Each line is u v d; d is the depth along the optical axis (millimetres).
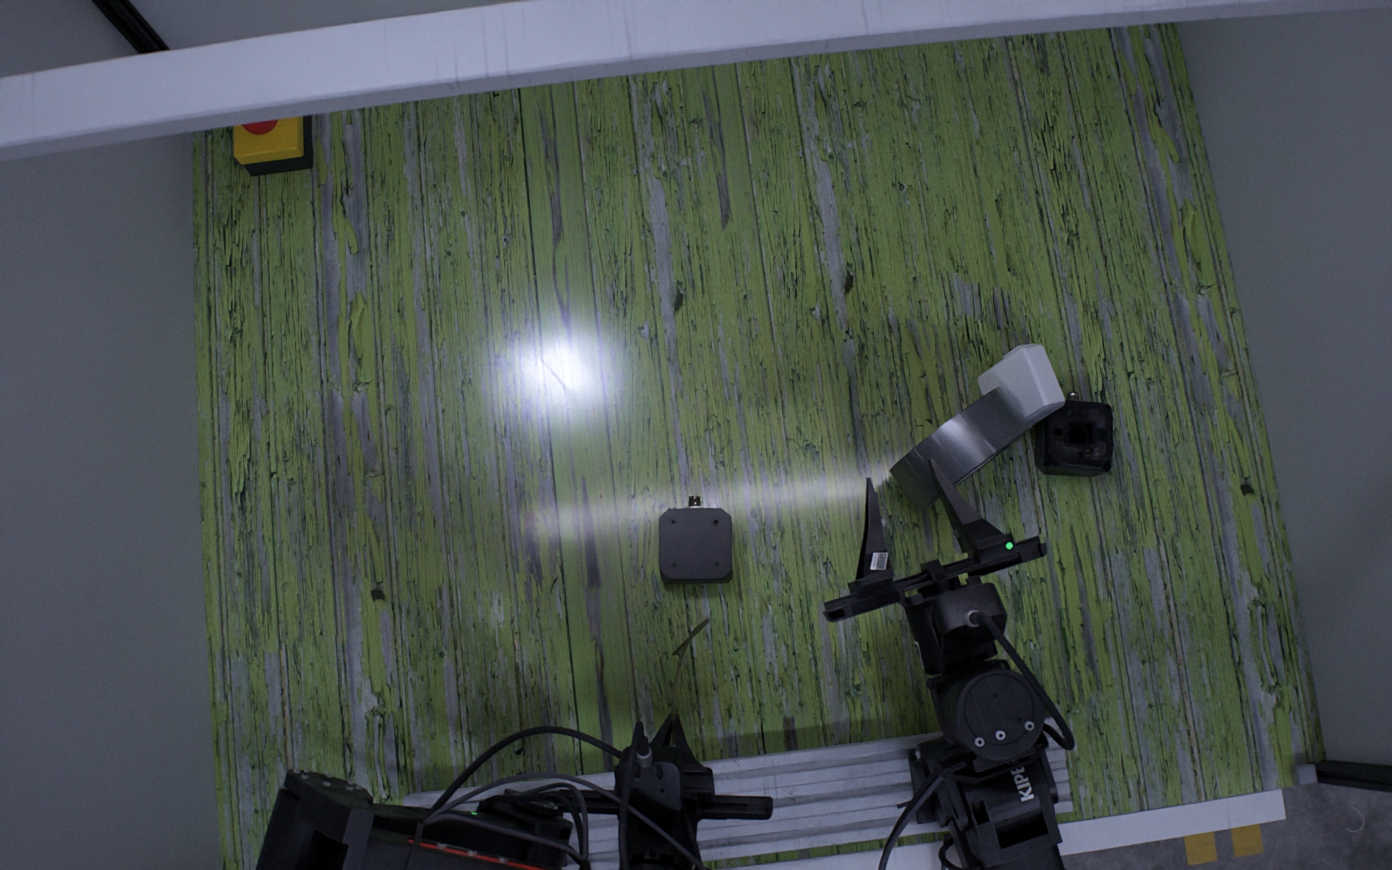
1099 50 1373
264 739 1228
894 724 1226
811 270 1322
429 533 1269
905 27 565
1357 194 1044
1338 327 1107
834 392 1295
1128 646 1239
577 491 1277
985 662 937
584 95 1366
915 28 565
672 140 1354
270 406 1298
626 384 1299
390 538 1268
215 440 1291
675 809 936
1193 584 1251
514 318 1315
